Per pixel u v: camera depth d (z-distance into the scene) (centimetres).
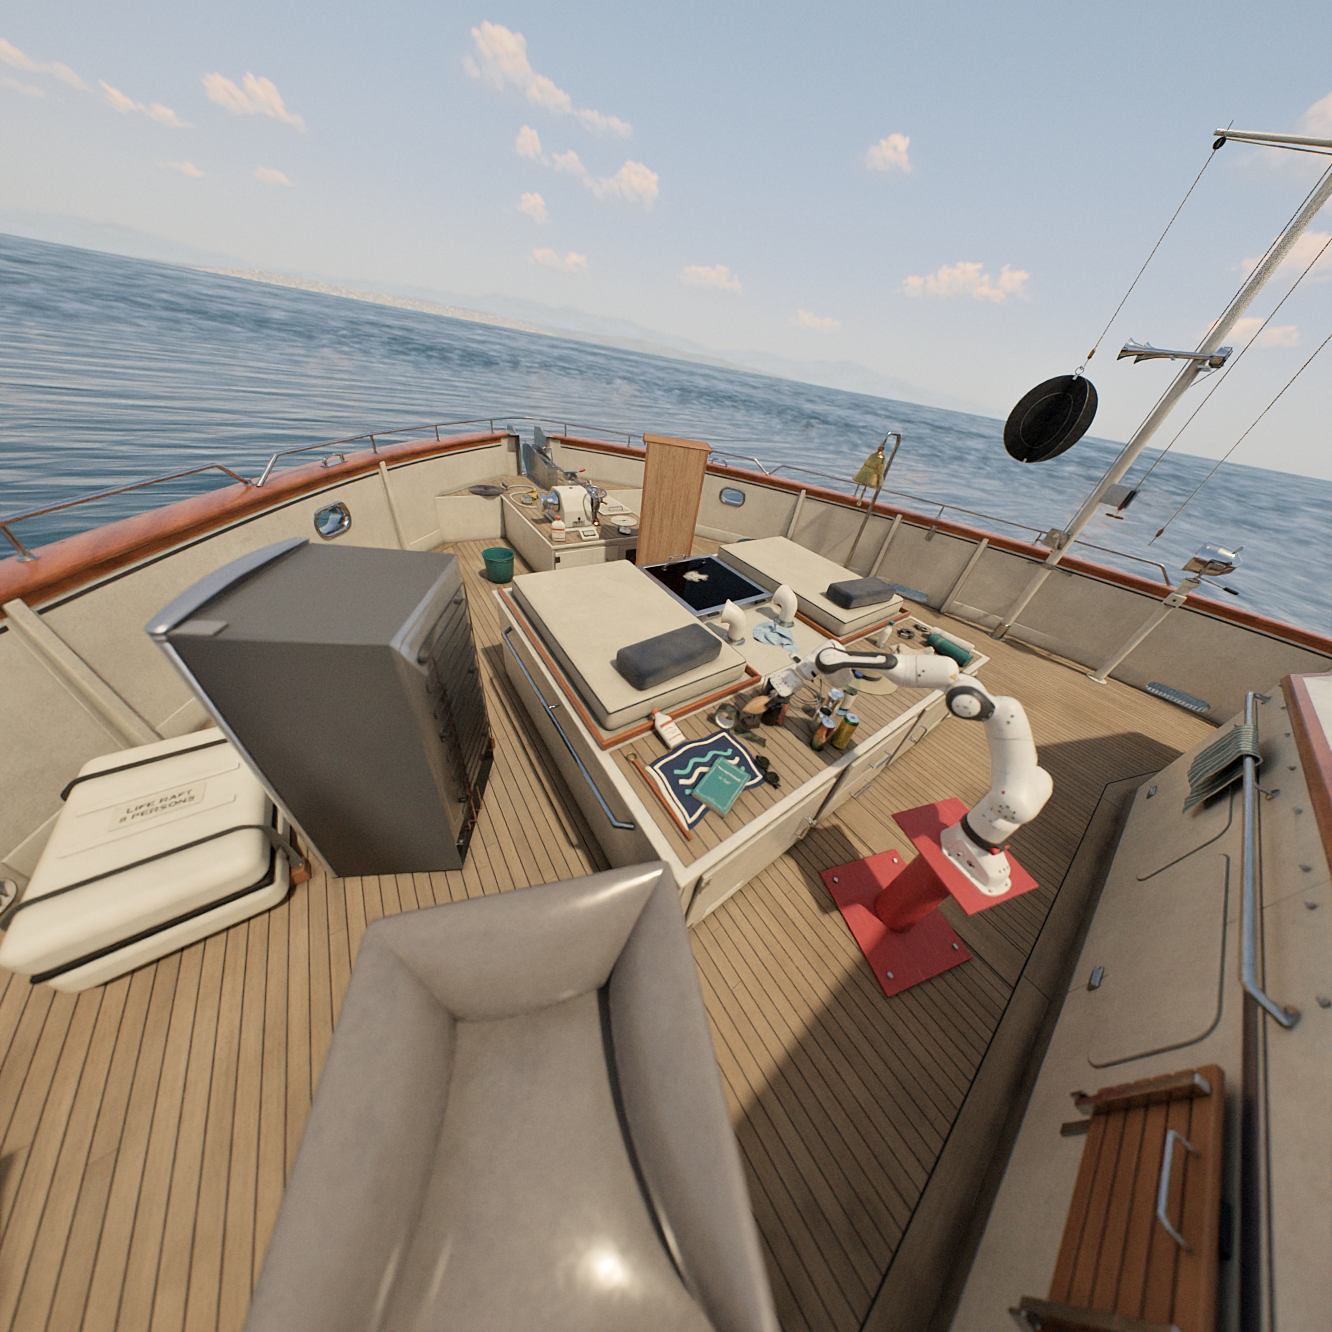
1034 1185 100.9
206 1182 97.4
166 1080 108.7
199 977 125.5
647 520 307.0
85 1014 115.9
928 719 228.0
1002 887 130.2
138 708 168.1
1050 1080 123.2
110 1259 88.3
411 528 346.5
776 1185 109.9
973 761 255.9
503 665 262.1
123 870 114.5
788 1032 136.1
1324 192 226.8
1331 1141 63.8
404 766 119.3
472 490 389.8
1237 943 105.2
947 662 124.5
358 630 96.7
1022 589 392.3
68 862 114.5
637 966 90.6
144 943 116.2
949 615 431.7
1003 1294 87.3
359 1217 60.6
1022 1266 88.4
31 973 102.6
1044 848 211.0
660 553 323.4
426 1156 71.8
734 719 159.1
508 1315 65.8
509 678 253.2
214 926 125.6
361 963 80.4
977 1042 141.6
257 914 140.1
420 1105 73.2
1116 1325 62.1
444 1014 85.5
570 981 92.4
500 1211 72.5
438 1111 76.5
